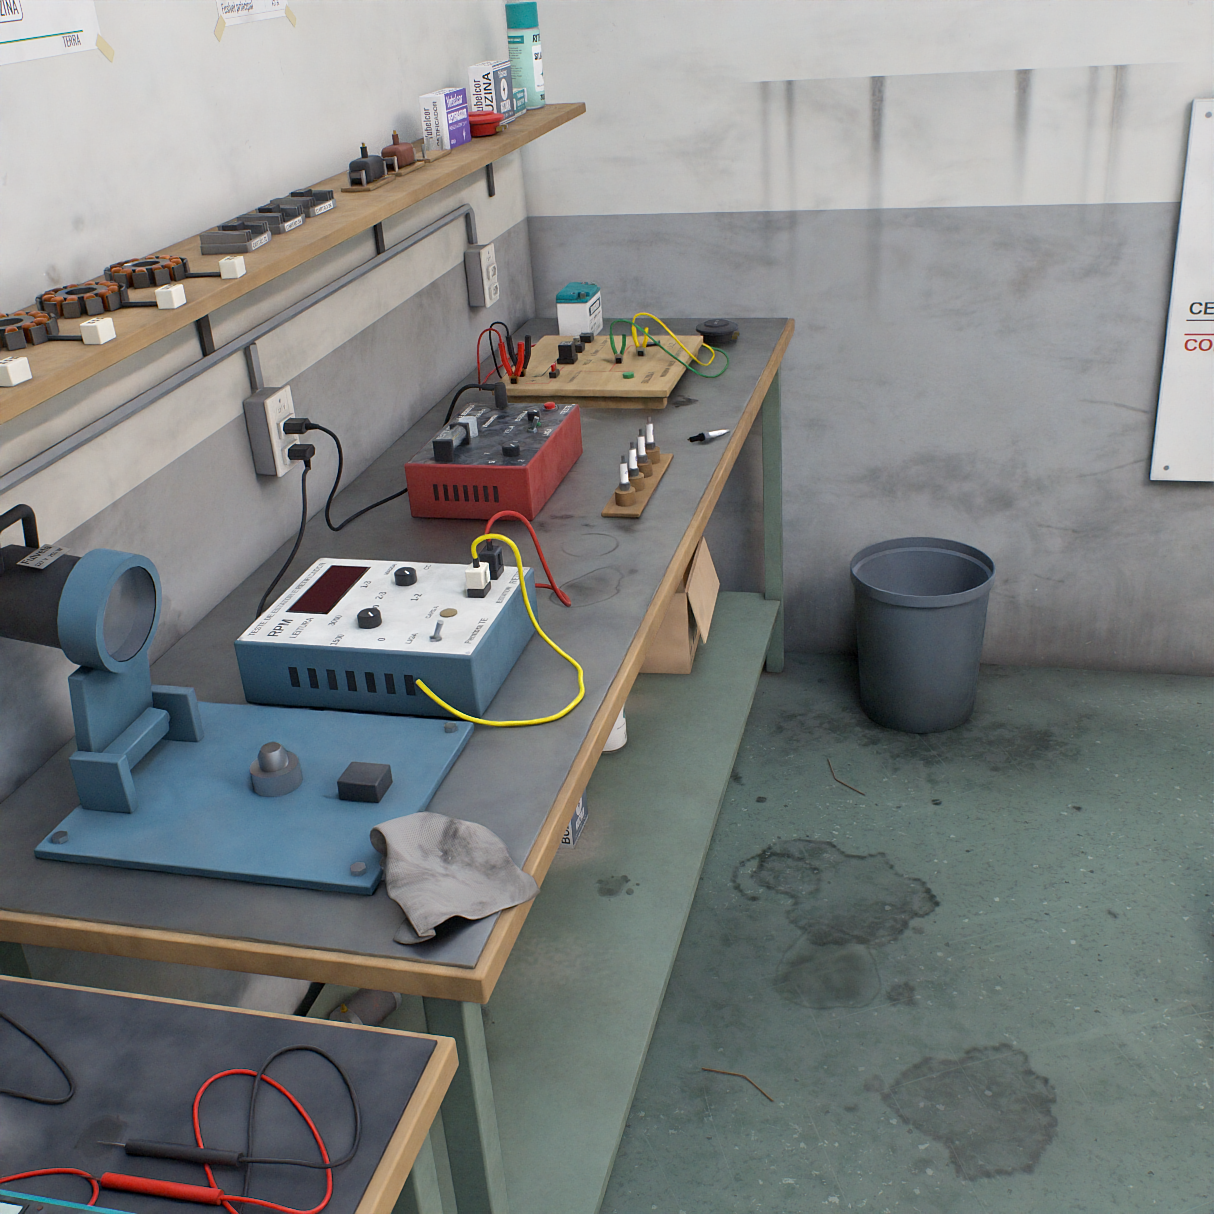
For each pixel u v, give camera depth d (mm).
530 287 3216
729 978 2441
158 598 1469
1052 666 3334
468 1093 1289
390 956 1228
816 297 3080
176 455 1810
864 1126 2124
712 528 3397
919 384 3109
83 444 1593
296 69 2073
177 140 1776
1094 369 2998
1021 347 3016
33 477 1534
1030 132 2820
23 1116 1086
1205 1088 2144
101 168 1625
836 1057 2255
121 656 1436
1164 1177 2002
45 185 1530
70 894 1341
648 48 2933
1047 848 2708
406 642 1585
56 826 1449
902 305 3040
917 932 2514
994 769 2965
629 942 2244
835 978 2422
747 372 2707
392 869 1286
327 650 1589
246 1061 1123
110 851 1380
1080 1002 2328
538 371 2674
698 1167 2077
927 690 3051
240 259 1564
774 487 3189
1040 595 3261
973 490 3187
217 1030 1157
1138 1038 2246
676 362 2663
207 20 1830
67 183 1566
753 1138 2119
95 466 1643
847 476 3249
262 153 1987
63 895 1340
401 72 2446
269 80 1996
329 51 2174
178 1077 1112
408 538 2078
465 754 1519
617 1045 2040
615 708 1617
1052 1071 2197
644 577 1896
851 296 3059
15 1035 1169
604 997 2133
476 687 1562
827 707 3242
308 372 2159
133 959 1771
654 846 2472
